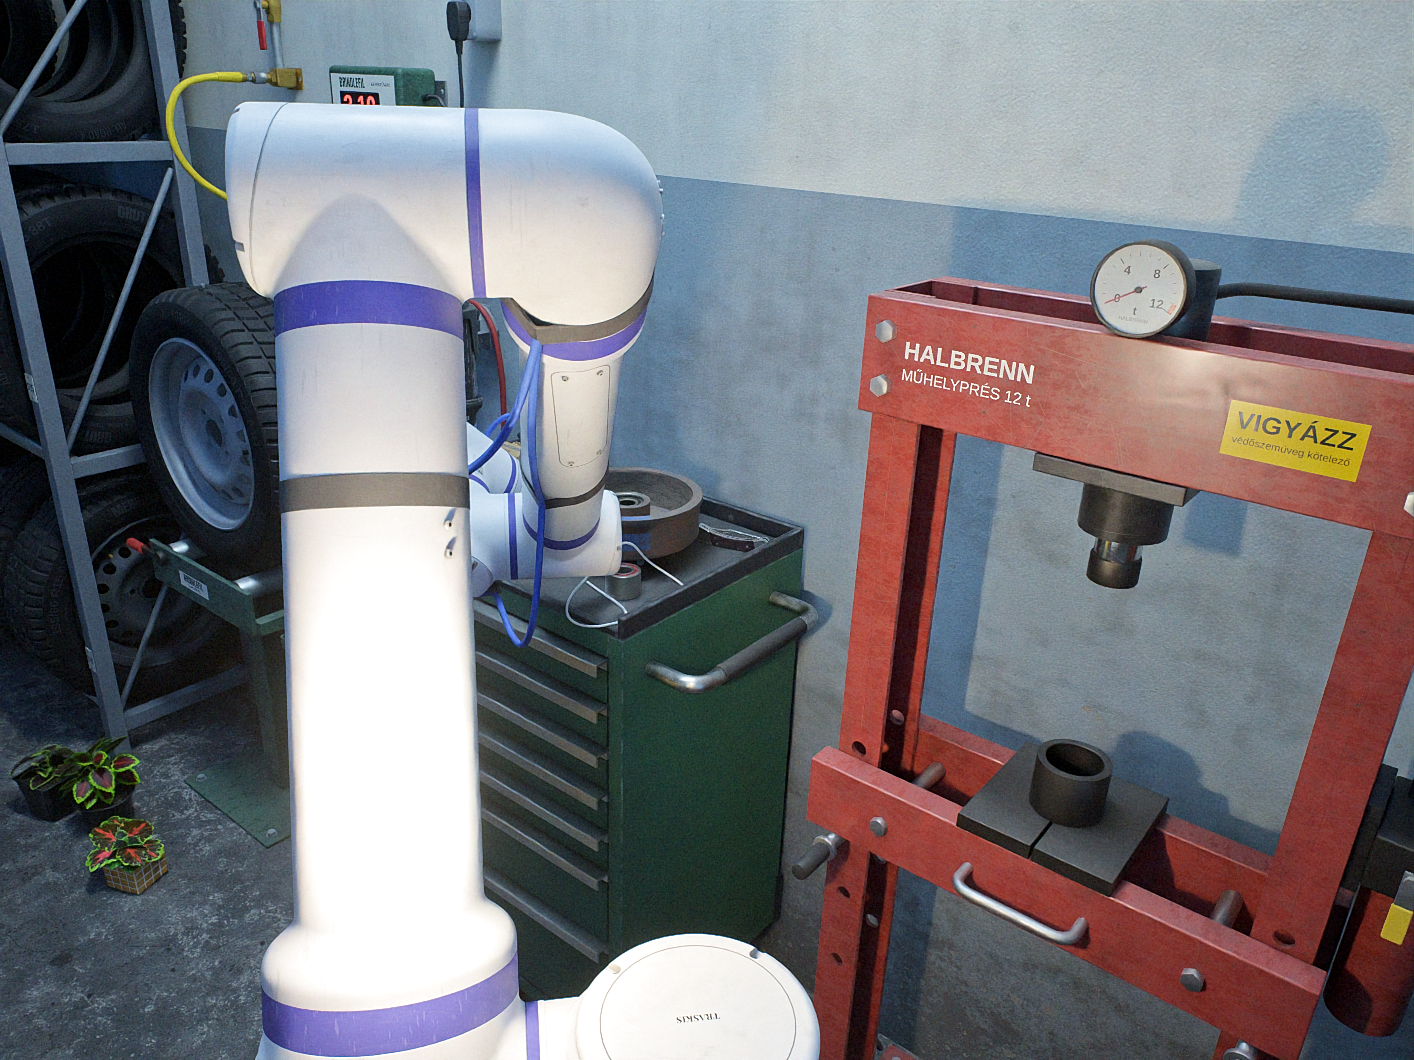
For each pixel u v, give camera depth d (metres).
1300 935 1.085
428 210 0.647
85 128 2.304
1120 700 1.507
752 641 1.702
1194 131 1.244
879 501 1.256
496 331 2.094
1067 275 1.384
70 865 2.351
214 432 2.435
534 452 0.901
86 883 2.302
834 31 1.490
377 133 0.644
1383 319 1.179
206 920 2.214
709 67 1.636
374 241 0.639
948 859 1.289
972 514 1.571
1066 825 1.238
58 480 2.395
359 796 0.627
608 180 0.668
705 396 1.830
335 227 0.635
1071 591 1.507
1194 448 0.979
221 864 2.372
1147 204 1.298
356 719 0.628
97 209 2.361
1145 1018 1.631
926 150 1.455
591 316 0.741
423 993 0.614
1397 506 0.890
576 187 0.660
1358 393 0.884
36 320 2.273
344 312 0.634
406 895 0.631
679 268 1.786
